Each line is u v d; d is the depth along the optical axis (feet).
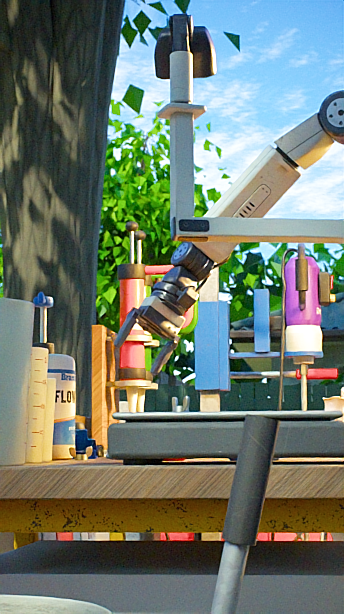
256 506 3.898
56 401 6.446
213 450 4.667
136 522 4.644
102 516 4.660
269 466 3.927
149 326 6.696
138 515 4.645
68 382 6.511
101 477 4.494
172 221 5.779
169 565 5.164
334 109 6.492
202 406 10.967
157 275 9.984
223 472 4.449
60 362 6.483
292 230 5.830
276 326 10.997
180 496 4.456
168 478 4.468
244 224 5.805
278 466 4.437
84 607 3.800
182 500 4.634
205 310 10.987
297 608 4.740
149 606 4.801
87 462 5.668
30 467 4.534
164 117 5.921
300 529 4.576
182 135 5.812
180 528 4.624
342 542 6.296
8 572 4.924
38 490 4.514
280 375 10.872
